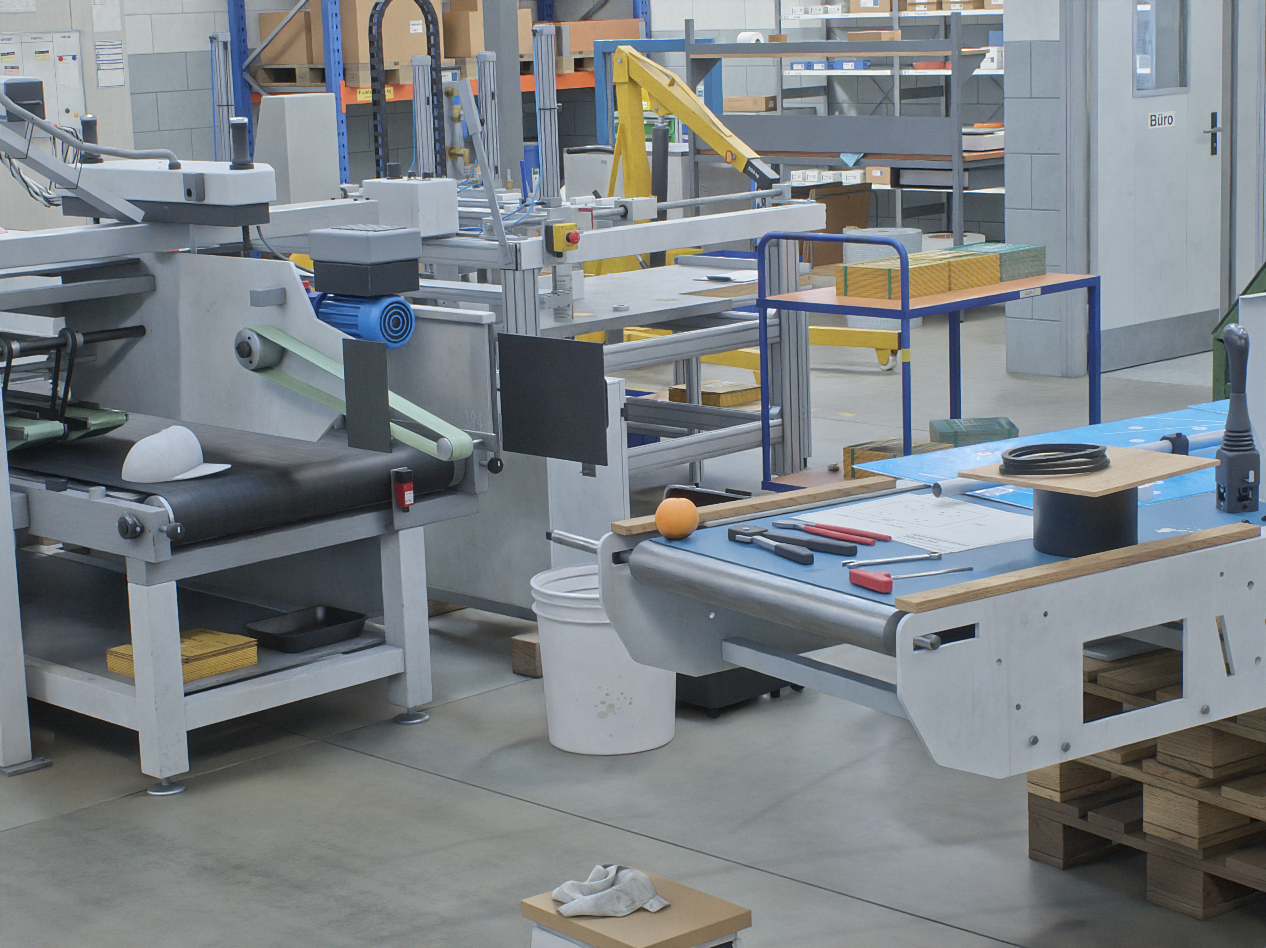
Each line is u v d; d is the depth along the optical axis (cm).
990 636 394.7
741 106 1697.2
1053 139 1136.2
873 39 1365.0
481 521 699.3
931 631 387.5
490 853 539.8
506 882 521.8
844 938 484.4
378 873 530.0
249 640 615.4
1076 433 529.1
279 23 1681.0
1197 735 481.0
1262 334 461.7
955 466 498.8
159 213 626.1
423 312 646.0
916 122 1347.1
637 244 792.3
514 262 758.4
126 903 518.0
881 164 1366.6
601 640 598.9
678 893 440.3
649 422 901.9
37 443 630.7
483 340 634.5
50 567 732.8
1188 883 488.4
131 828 565.2
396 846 546.5
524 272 761.0
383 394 567.7
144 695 584.5
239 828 562.4
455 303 843.4
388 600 634.8
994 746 398.4
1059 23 1122.8
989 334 1298.0
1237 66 1248.7
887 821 550.9
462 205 868.6
